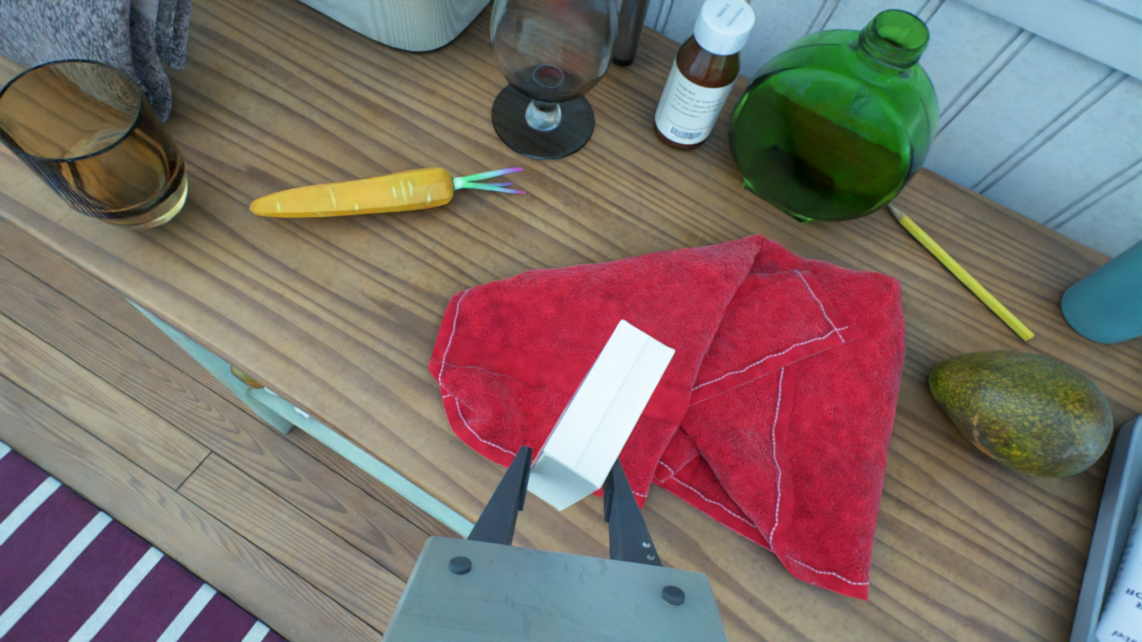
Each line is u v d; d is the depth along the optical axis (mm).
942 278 510
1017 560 427
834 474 416
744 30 439
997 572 422
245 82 521
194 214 470
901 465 445
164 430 1187
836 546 404
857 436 428
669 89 497
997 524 435
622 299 434
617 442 260
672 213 511
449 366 430
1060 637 411
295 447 1196
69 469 1148
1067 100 487
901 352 449
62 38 437
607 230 499
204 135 497
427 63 548
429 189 468
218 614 1069
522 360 437
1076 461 395
